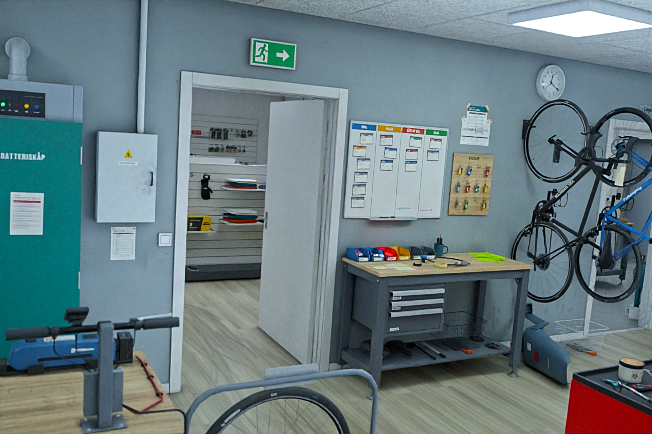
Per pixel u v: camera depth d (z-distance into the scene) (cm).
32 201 304.9
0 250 301.5
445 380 468.1
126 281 389.6
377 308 415.8
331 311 460.9
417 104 470.7
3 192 298.4
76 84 359.7
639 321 652.6
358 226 462.4
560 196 490.0
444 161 488.7
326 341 462.7
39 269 310.9
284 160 512.0
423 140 476.6
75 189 313.3
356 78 443.5
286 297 507.9
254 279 746.7
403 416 401.7
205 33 389.6
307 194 472.5
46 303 314.8
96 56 362.5
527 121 523.5
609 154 575.5
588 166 464.5
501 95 507.2
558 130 542.6
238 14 397.5
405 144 469.5
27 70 347.0
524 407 428.4
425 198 485.5
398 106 463.1
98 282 381.8
